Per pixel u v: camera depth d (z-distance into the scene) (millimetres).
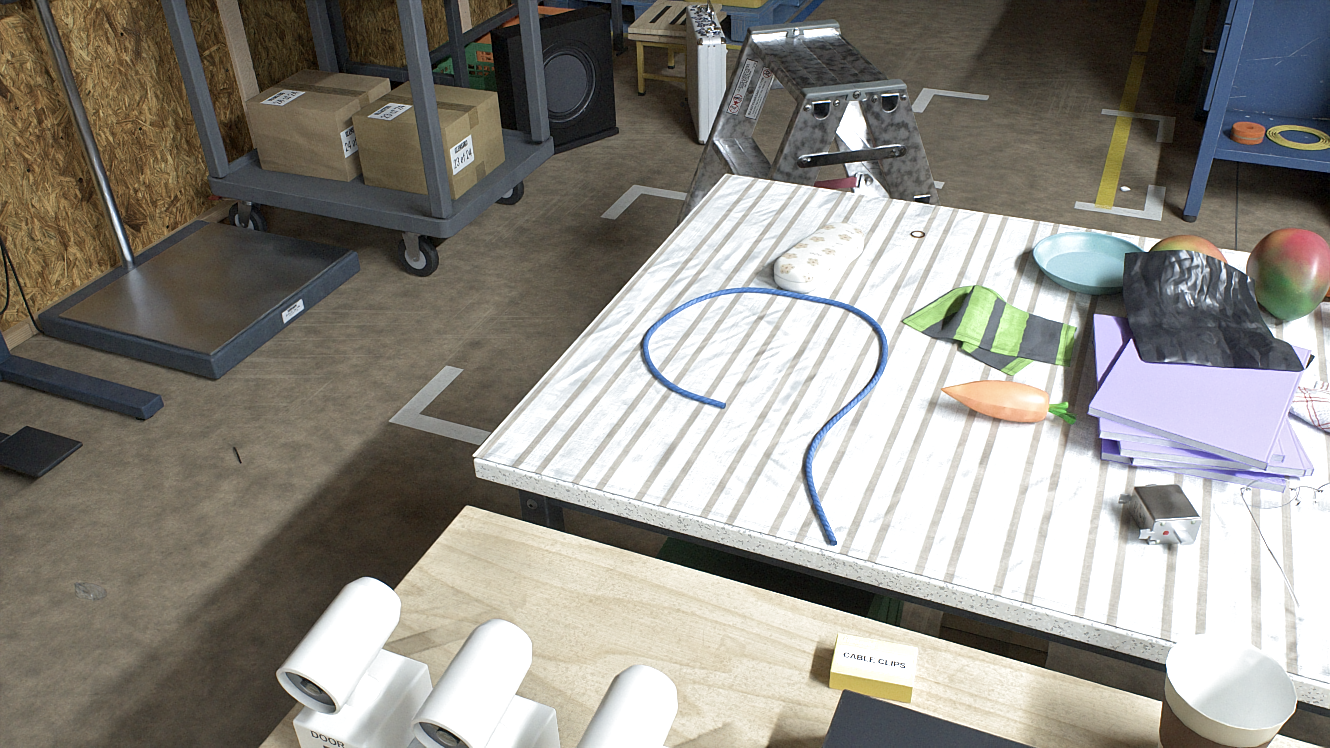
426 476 2403
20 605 2119
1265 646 933
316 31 3452
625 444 1183
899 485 1116
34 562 2216
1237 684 864
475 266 3171
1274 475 1097
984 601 995
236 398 2665
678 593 1059
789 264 1419
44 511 2343
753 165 2412
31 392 2710
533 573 1086
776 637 1010
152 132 3181
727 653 996
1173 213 3322
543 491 1153
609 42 3748
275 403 2643
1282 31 3233
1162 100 4061
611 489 1123
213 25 3309
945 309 1386
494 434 1203
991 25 4827
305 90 3222
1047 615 975
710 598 1052
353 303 3019
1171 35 4652
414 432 2534
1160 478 1113
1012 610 987
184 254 3103
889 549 1041
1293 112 3334
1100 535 1048
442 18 4360
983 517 1073
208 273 3009
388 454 2470
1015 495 1098
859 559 1033
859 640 976
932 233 1557
